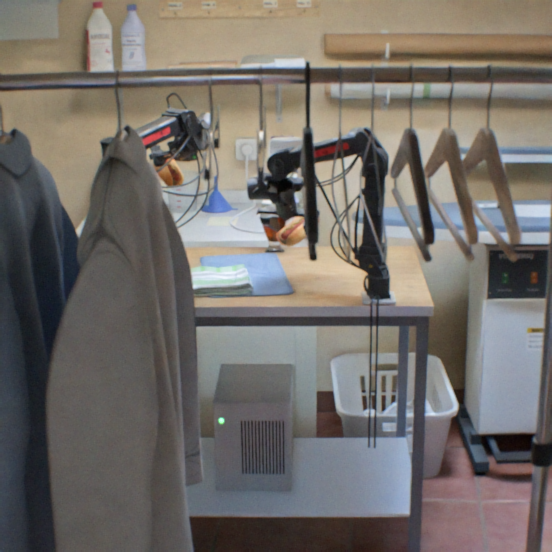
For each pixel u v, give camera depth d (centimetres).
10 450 142.3
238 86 401.3
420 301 292.6
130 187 147.4
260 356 376.6
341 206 414.5
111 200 142.4
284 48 396.9
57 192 177.3
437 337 429.8
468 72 151.6
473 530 346.1
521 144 406.3
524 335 378.5
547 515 353.6
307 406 381.2
